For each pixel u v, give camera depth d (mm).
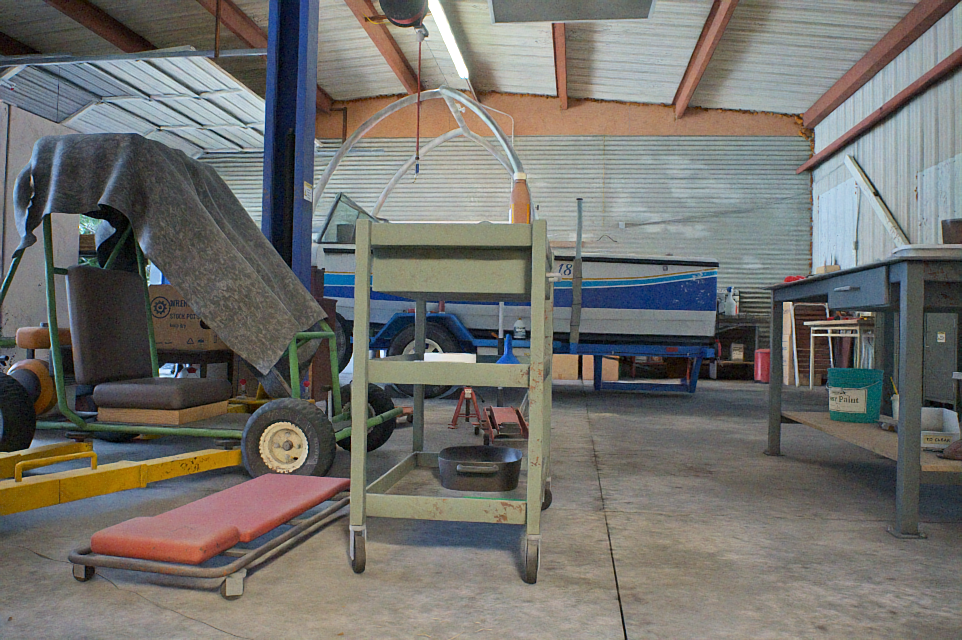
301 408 2663
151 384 3049
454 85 10933
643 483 3022
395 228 1876
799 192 10544
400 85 10879
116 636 1405
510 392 7460
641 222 10770
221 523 1833
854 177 8657
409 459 2434
